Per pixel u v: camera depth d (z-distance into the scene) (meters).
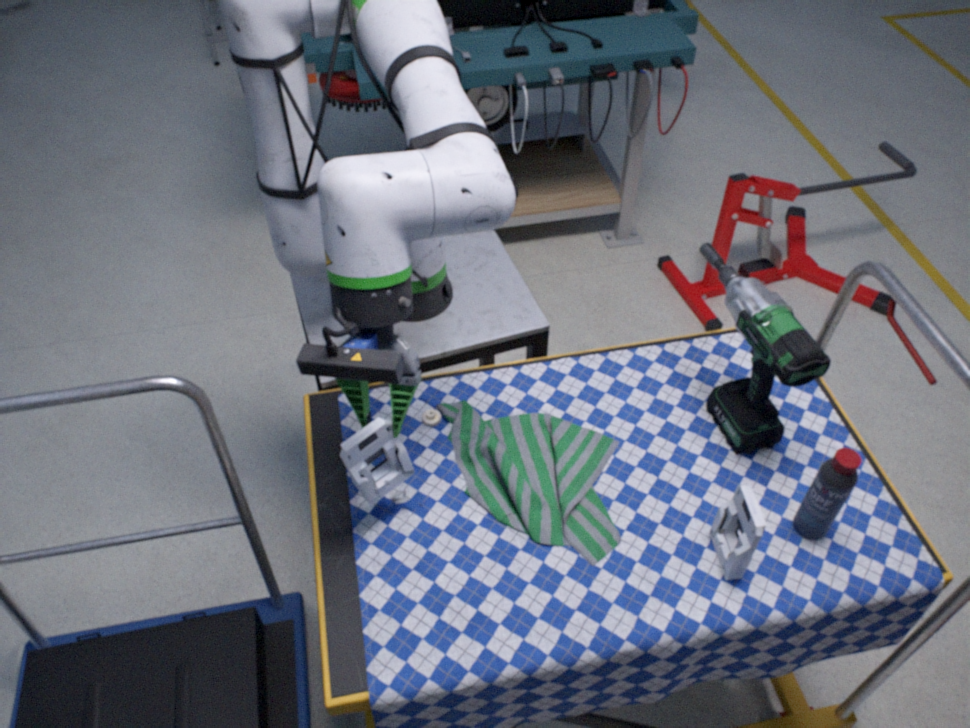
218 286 2.784
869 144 3.360
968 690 1.805
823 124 3.472
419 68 1.017
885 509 1.202
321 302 1.581
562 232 2.970
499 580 1.130
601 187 2.850
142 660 1.572
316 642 1.902
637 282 2.774
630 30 2.275
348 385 1.051
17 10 4.387
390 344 1.000
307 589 1.996
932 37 4.038
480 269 1.644
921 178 3.187
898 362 2.502
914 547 1.158
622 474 1.252
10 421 2.378
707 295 2.694
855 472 1.060
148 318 2.677
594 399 1.357
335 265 0.928
